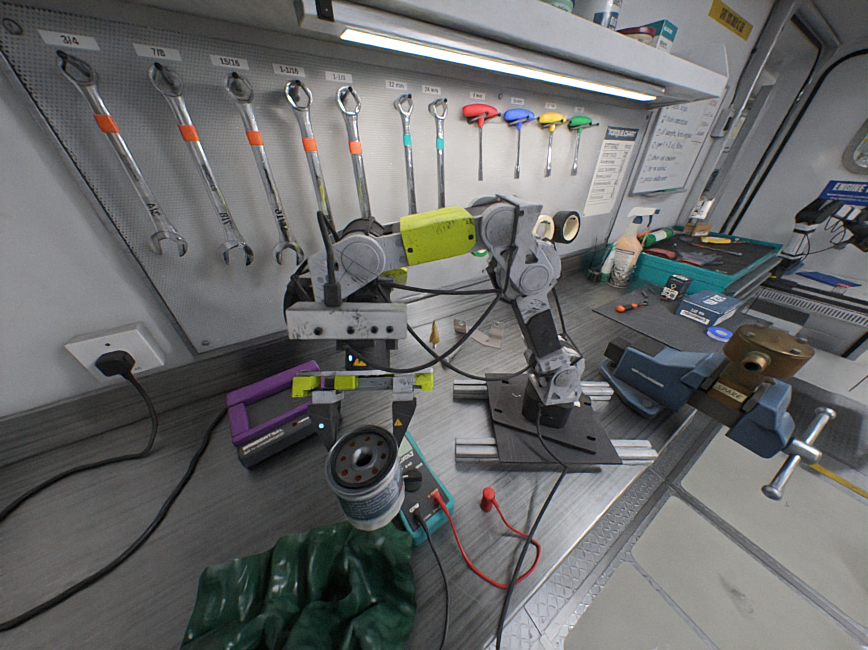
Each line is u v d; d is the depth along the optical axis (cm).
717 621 90.9
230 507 40.5
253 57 39.3
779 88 175.8
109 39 33.3
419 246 27.5
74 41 31.3
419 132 56.6
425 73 52.2
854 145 161.1
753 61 120.8
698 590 97.3
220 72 38.3
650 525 114.1
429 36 37.3
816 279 165.6
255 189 46.3
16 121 32.6
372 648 23.9
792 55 163.6
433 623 30.8
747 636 88.1
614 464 43.7
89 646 29.1
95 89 31.6
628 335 79.9
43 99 31.9
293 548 34.8
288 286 29.8
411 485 39.8
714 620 91.0
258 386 53.0
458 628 30.5
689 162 132.3
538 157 77.3
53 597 32.2
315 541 34.4
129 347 45.8
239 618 30.5
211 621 29.5
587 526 39.0
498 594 32.9
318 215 22.6
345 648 23.7
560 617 91.2
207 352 53.7
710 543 109.0
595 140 87.0
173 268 45.3
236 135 42.1
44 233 37.6
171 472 44.7
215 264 48.1
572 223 93.7
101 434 50.5
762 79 238.8
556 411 45.7
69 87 32.5
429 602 32.2
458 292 30.7
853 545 109.0
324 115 46.8
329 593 32.2
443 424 53.2
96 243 40.6
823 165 172.1
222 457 47.0
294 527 38.5
